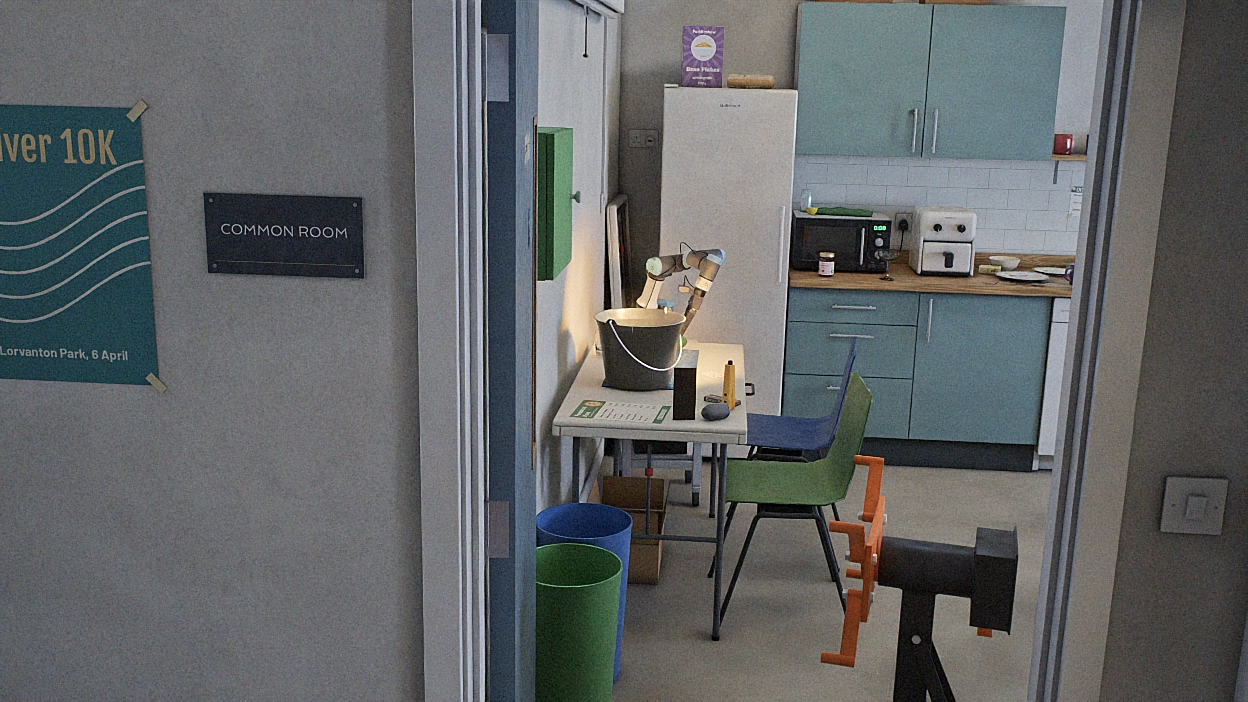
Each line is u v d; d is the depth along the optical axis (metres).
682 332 4.586
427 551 1.815
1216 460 1.695
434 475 1.786
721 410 3.697
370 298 1.747
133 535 1.868
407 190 1.706
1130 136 1.590
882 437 5.574
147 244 1.756
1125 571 1.744
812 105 5.510
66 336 1.800
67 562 1.889
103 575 1.888
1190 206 1.619
